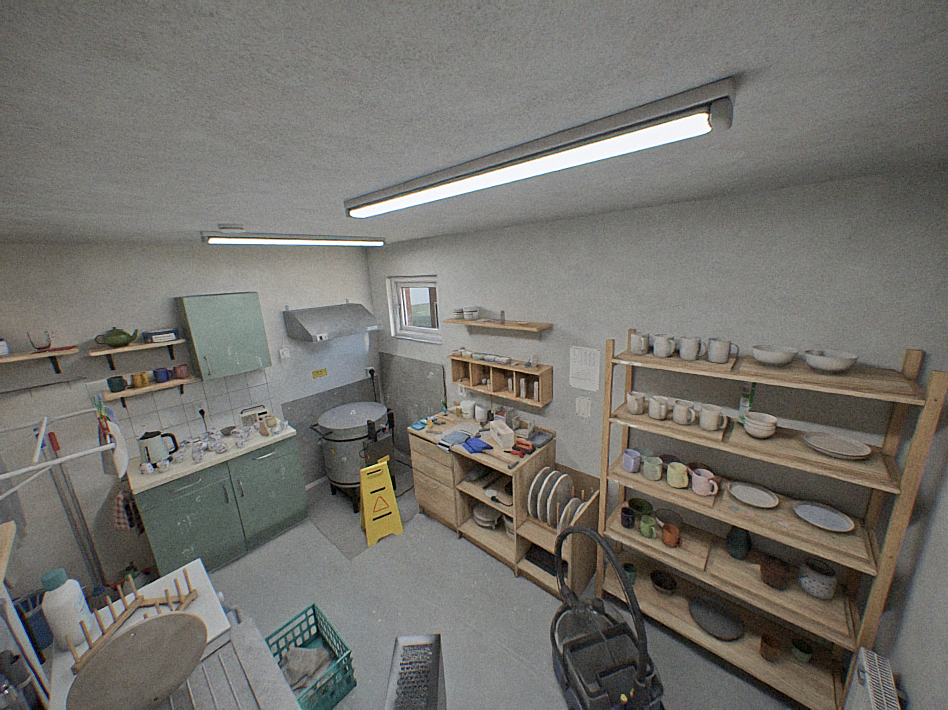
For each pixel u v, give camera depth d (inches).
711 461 77.29
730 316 69.47
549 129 28.64
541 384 95.48
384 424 128.51
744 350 69.13
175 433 107.83
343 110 23.46
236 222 67.38
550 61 19.01
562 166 31.20
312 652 78.15
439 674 60.37
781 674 66.26
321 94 21.24
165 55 16.91
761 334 66.86
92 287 91.42
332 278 139.03
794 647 68.25
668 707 67.23
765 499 67.35
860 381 51.34
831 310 59.95
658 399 73.66
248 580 100.22
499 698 69.92
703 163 41.79
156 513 90.56
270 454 108.11
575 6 15.03
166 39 15.80
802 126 31.11
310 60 17.84
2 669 41.75
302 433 136.42
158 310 101.55
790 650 70.15
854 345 59.03
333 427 119.42
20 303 83.20
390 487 113.15
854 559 54.59
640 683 54.70
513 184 47.45
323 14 14.75
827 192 57.39
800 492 68.04
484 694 70.70
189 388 109.04
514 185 48.08
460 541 110.36
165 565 93.34
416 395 144.59
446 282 120.61
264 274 120.85
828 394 62.43
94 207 48.62
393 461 126.56
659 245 75.10
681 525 82.09
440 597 91.94
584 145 28.30
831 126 31.52
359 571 101.24
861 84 23.71
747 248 65.55
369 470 110.10
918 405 48.31
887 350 56.71
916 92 25.45
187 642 43.26
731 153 38.26
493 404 118.01
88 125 23.84
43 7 13.70
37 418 87.28
